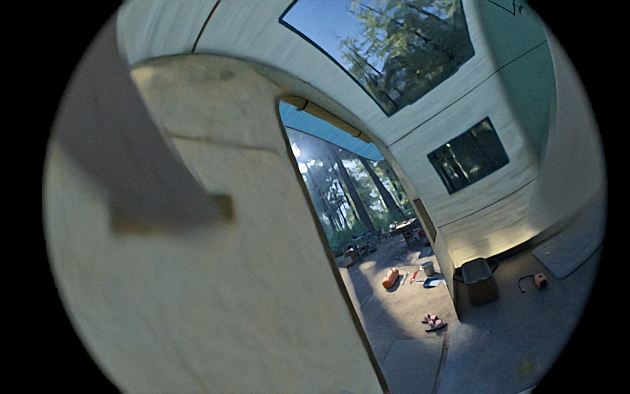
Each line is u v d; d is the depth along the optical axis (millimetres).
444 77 995
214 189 258
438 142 1435
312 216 393
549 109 646
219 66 404
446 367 571
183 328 135
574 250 390
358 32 642
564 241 574
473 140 1269
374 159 1779
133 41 129
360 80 991
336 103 1151
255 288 225
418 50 805
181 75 285
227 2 252
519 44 491
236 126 356
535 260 810
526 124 909
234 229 248
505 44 582
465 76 950
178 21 198
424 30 654
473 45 716
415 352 844
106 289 80
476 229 1453
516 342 373
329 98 1089
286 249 300
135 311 100
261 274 242
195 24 254
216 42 380
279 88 619
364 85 1044
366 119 1389
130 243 129
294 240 325
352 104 1206
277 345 197
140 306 109
